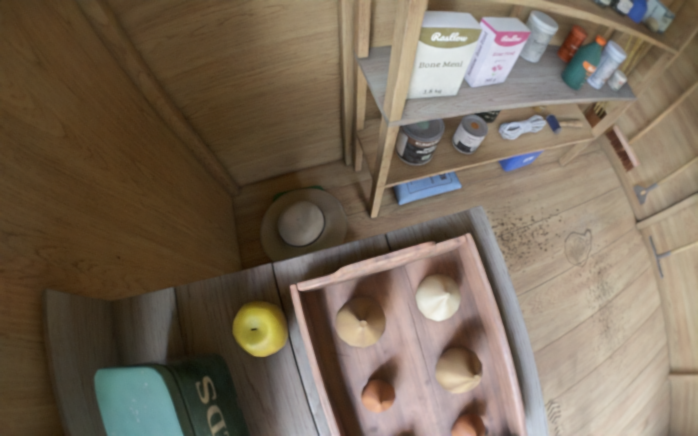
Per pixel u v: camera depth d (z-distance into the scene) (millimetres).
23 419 103
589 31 763
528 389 282
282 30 643
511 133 1000
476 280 306
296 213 1134
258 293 334
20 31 154
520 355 299
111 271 400
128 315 317
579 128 1090
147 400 169
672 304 951
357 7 563
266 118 963
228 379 284
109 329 296
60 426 155
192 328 316
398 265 324
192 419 184
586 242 1226
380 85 670
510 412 254
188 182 857
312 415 285
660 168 992
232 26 579
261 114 935
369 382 272
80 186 353
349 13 604
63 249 289
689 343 743
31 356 165
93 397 209
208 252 894
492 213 1289
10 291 164
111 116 464
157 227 610
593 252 1204
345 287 330
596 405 899
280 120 998
